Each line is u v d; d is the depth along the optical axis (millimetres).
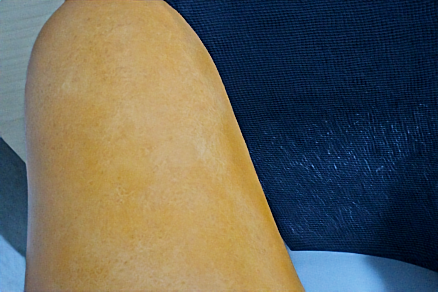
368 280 327
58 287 119
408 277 331
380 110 269
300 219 323
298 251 341
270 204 321
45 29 136
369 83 260
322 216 319
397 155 287
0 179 431
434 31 237
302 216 322
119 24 128
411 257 329
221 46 255
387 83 258
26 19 257
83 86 126
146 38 128
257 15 242
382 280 328
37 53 134
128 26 128
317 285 330
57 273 120
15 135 309
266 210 132
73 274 118
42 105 129
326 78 260
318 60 254
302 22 242
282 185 310
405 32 240
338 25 241
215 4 241
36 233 126
